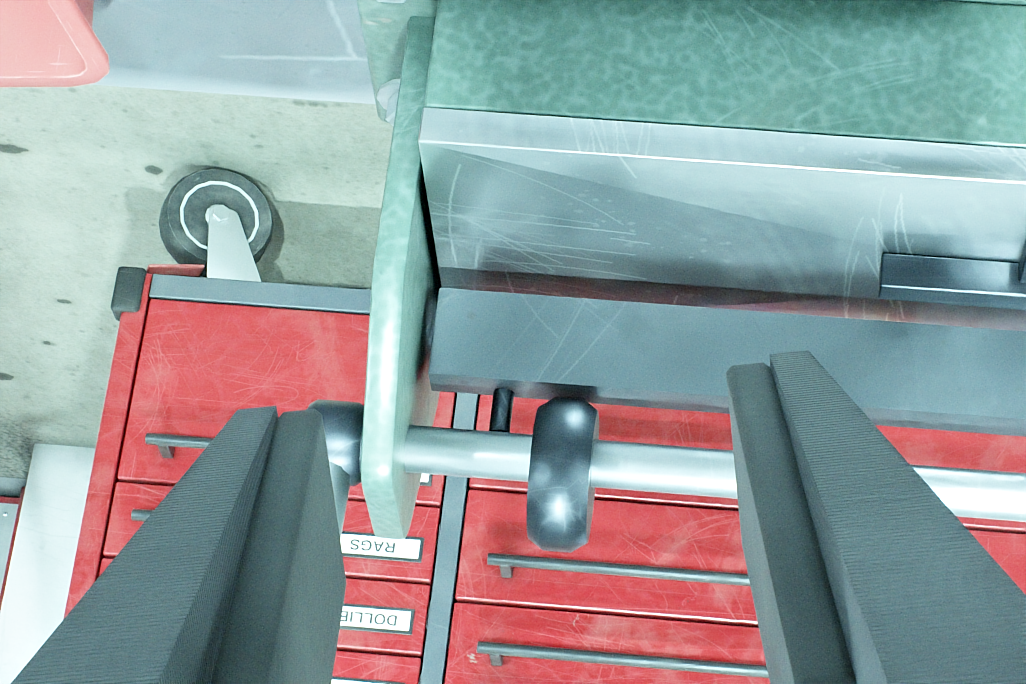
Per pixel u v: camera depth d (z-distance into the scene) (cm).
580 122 91.6
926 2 93.1
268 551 10.2
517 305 99.0
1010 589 8.2
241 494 10.4
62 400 360.3
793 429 10.6
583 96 92.0
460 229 97.3
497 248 98.4
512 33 93.3
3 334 342.0
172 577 9.3
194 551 9.6
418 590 266.4
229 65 105.1
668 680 261.2
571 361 97.9
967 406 96.5
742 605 264.3
